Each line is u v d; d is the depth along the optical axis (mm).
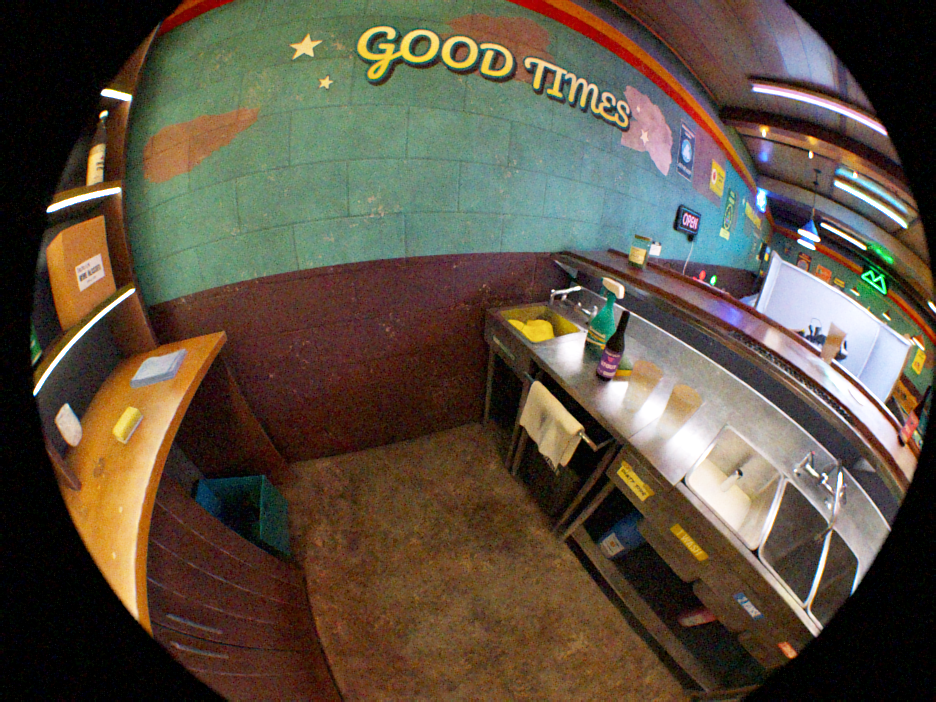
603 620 573
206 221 525
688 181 1441
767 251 2067
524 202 1039
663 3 373
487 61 654
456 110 735
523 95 782
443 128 757
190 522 236
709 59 668
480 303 1198
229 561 288
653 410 647
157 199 357
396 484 1166
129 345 378
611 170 1131
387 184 786
